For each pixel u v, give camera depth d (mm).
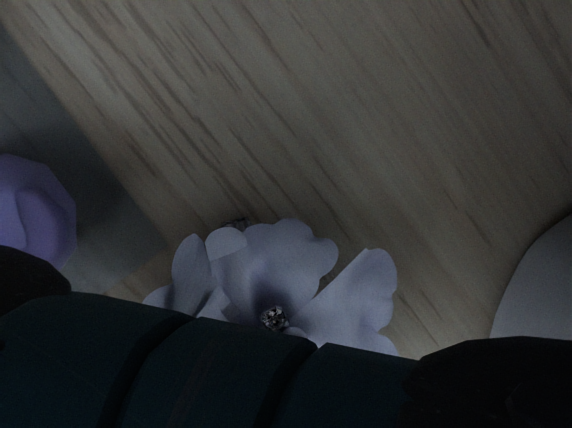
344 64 192
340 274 185
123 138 185
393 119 198
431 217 205
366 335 191
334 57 191
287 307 188
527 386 72
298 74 191
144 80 184
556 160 209
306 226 182
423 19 194
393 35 193
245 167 193
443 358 77
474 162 204
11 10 174
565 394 72
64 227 176
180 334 77
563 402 71
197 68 186
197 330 78
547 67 203
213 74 187
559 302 192
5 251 91
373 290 188
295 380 72
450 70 198
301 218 198
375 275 187
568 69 204
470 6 196
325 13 189
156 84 184
